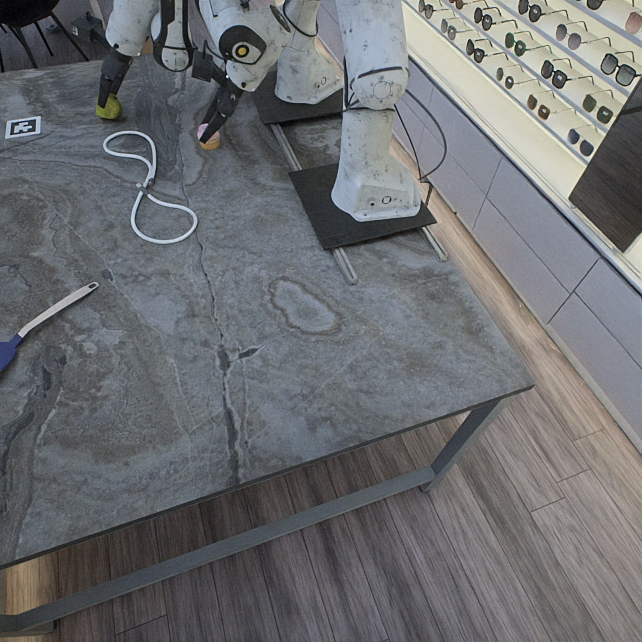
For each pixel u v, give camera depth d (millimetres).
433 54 2245
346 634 1308
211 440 774
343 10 742
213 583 1375
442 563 1420
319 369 859
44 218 1082
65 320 912
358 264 1017
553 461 1616
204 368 855
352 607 1347
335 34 3048
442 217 2352
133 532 1452
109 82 1185
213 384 836
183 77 1481
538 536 1471
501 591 1379
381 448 1630
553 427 1691
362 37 744
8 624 1097
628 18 1280
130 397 817
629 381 1523
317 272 1001
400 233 1078
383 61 742
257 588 1370
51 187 1148
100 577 1378
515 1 1701
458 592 1375
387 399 826
